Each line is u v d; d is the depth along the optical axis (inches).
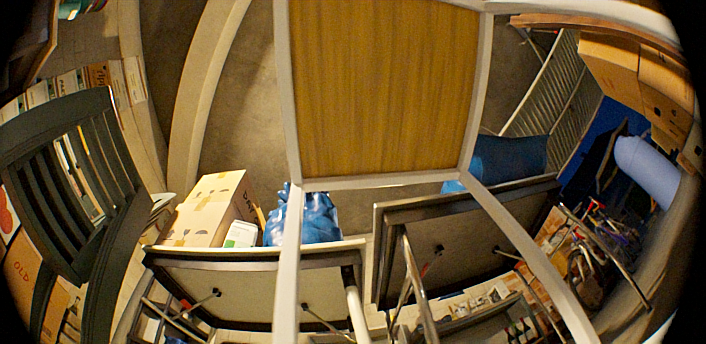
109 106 13.39
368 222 107.63
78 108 8.67
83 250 9.47
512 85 76.81
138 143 55.27
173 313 44.16
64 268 6.14
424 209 21.75
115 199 15.00
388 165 20.78
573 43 55.95
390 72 16.21
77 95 8.22
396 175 20.68
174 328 52.42
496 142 24.72
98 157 12.30
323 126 18.01
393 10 13.53
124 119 47.23
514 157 24.46
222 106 69.65
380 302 33.03
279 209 34.28
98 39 26.71
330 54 15.01
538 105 73.86
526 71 73.25
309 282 25.57
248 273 23.58
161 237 23.64
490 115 83.95
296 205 16.79
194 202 32.17
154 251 20.51
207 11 43.18
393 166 20.91
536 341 36.87
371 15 13.66
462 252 28.85
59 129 6.51
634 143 30.62
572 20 9.87
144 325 38.60
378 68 15.96
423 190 101.20
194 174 78.29
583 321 5.34
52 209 6.93
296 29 13.66
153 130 63.96
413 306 74.16
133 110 51.52
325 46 14.63
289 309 9.40
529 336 41.03
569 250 64.64
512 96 79.70
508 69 72.72
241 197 37.26
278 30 12.71
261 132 77.18
